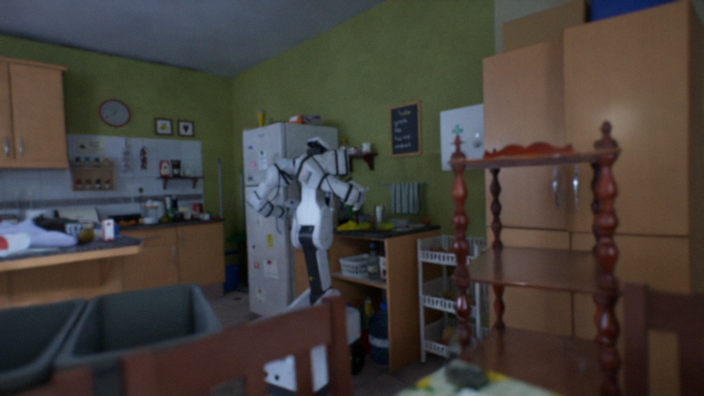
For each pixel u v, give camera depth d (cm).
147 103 427.2
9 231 200.1
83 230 205.4
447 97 268.0
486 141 204.7
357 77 330.0
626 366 83.8
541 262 136.1
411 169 292.9
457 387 76.3
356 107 332.5
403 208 294.0
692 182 152.7
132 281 363.5
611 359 98.9
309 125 323.8
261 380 69.9
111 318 110.7
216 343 64.1
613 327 98.5
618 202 160.4
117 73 408.2
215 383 63.9
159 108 435.5
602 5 174.5
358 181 334.6
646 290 82.2
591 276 114.4
